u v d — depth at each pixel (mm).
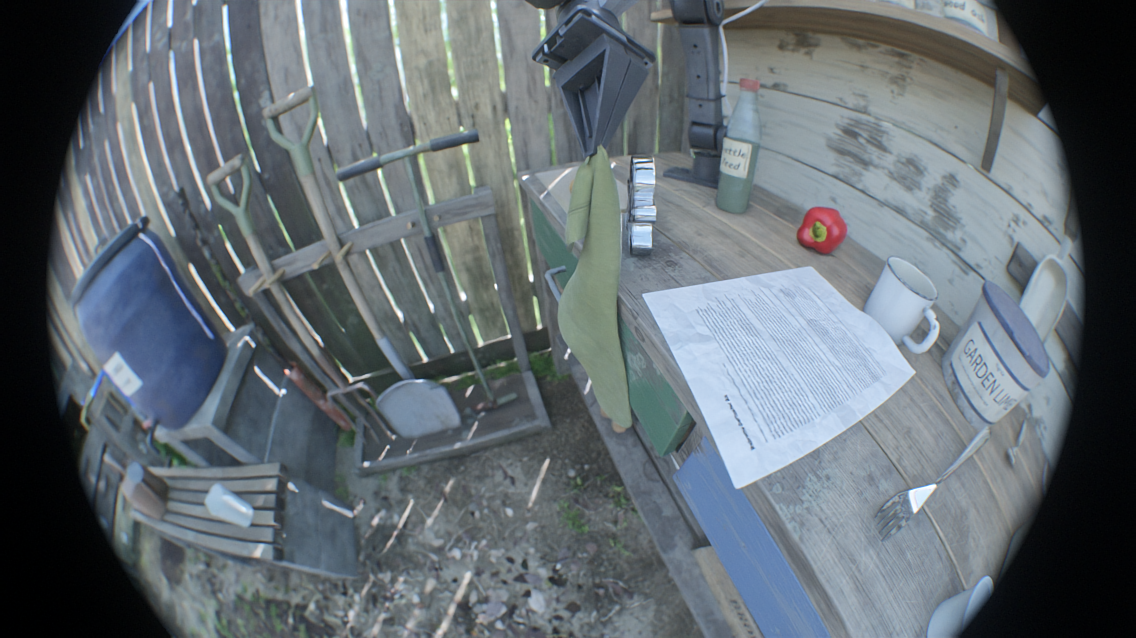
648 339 284
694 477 253
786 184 527
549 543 716
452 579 608
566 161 844
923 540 63
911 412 153
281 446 615
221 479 415
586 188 249
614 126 229
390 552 653
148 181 252
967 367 121
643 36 658
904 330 199
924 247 260
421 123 637
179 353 326
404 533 714
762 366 233
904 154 249
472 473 904
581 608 553
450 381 1220
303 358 754
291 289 728
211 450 463
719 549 218
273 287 545
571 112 233
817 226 323
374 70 506
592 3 195
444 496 829
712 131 493
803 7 209
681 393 245
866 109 284
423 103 608
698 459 240
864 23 158
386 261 825
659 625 484
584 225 262
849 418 174
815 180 452
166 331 291
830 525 116
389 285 875
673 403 268
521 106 704
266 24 280
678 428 272
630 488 626
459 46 550
